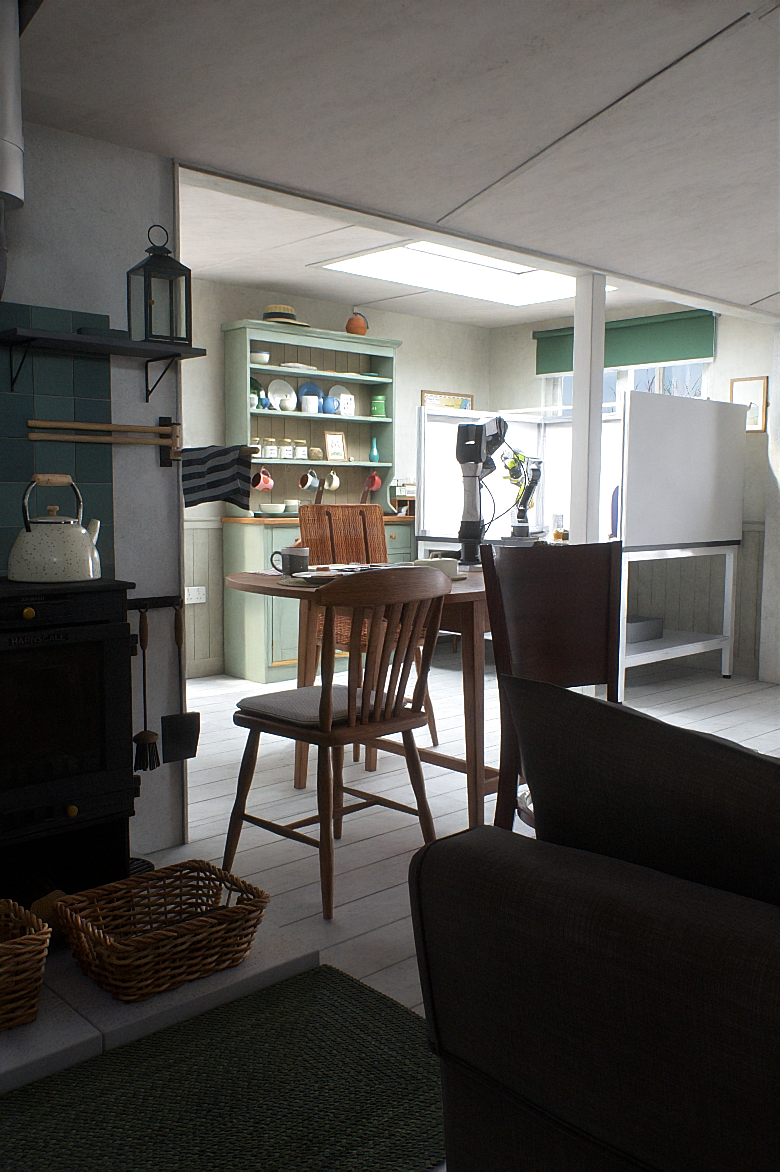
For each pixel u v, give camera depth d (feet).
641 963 2.602
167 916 7.212
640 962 2.604
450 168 9.897
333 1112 5.376
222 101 8.177
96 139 8.373
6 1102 5.439
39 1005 6.251
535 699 3.343
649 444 15.600
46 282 8.182
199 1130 5.218
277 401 18.310
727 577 17.913
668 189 11.220
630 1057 2.709
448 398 21.563
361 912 7.971
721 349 18.336
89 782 6.798
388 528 18.915
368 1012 6.396
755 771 2.843
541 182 10.522
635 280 13.668
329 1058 5.882
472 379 22.076
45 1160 4.979
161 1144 5.098
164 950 6.271
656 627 17.539
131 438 8.613
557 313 20.379
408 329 20.665
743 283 14.689
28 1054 5.710
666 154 10.414
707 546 17.094
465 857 3.112
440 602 8.418
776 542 17.437
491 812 10.470
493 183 10.353
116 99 7.906
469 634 9.187
